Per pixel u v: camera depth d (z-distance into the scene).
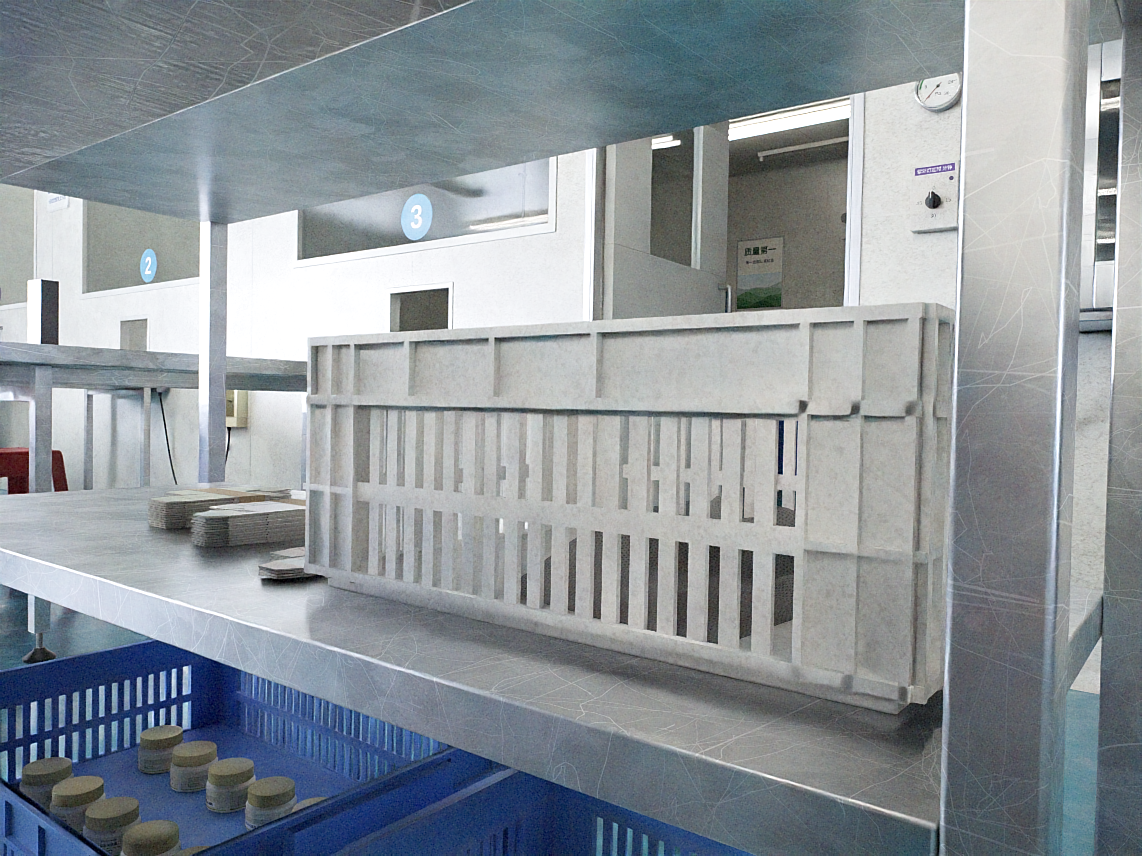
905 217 2.306
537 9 0.591
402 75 0.714
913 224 2.255
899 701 0.343
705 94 0.744
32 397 2.082
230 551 0.717
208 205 1.203
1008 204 0.249
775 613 0.468
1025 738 0.247
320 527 0.578
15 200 7.418
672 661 0.421
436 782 0.825
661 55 0.664
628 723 0.342
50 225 5.586
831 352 0.364
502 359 0.478
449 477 0.503
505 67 0.693
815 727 0.342
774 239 7.384
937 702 0.375
